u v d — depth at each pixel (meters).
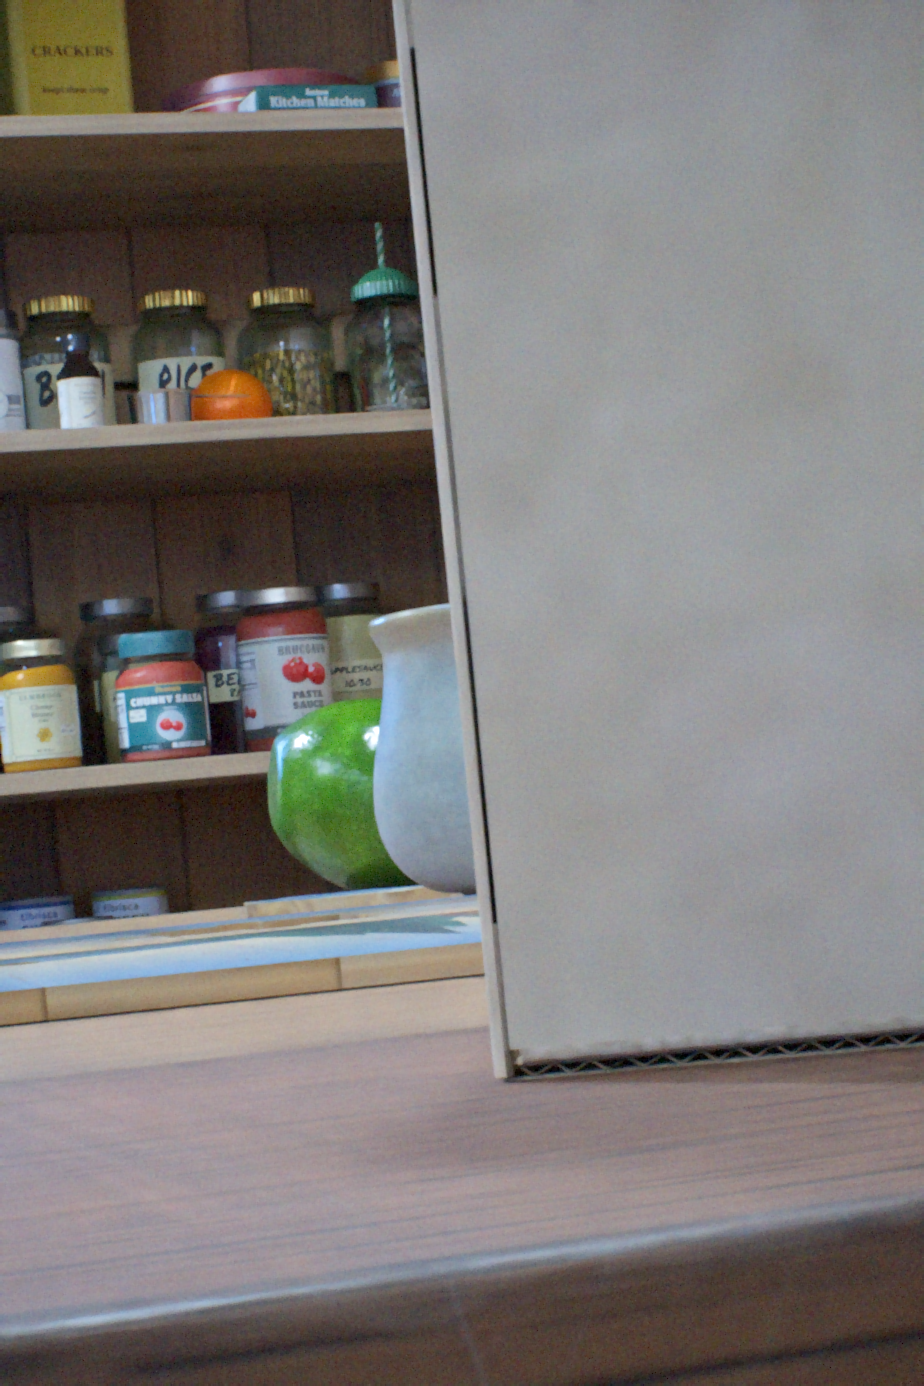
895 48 0.276
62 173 2.817
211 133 2.716
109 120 2.684
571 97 0.279
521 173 0.280
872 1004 0.274
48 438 2.648
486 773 0.279
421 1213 0.190
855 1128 0.214
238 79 2.919
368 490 3.168
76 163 2.783
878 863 0.274
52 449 2.649
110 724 2.842
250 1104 0.280
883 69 0.276
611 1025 0.277
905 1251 0.176
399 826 0.811
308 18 3.183
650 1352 0.170
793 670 0.275
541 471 0.279
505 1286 0.169
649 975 0.276
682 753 0.277
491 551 0.279
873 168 0.276
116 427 2.667
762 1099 0.241
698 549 0.277
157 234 3.118
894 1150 0.200
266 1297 0.165
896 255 0.275
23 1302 0.168
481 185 0.280
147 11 3.130
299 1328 0.165
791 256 0.276
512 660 0.279
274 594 2.875
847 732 0.275
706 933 0.276
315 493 3.151
